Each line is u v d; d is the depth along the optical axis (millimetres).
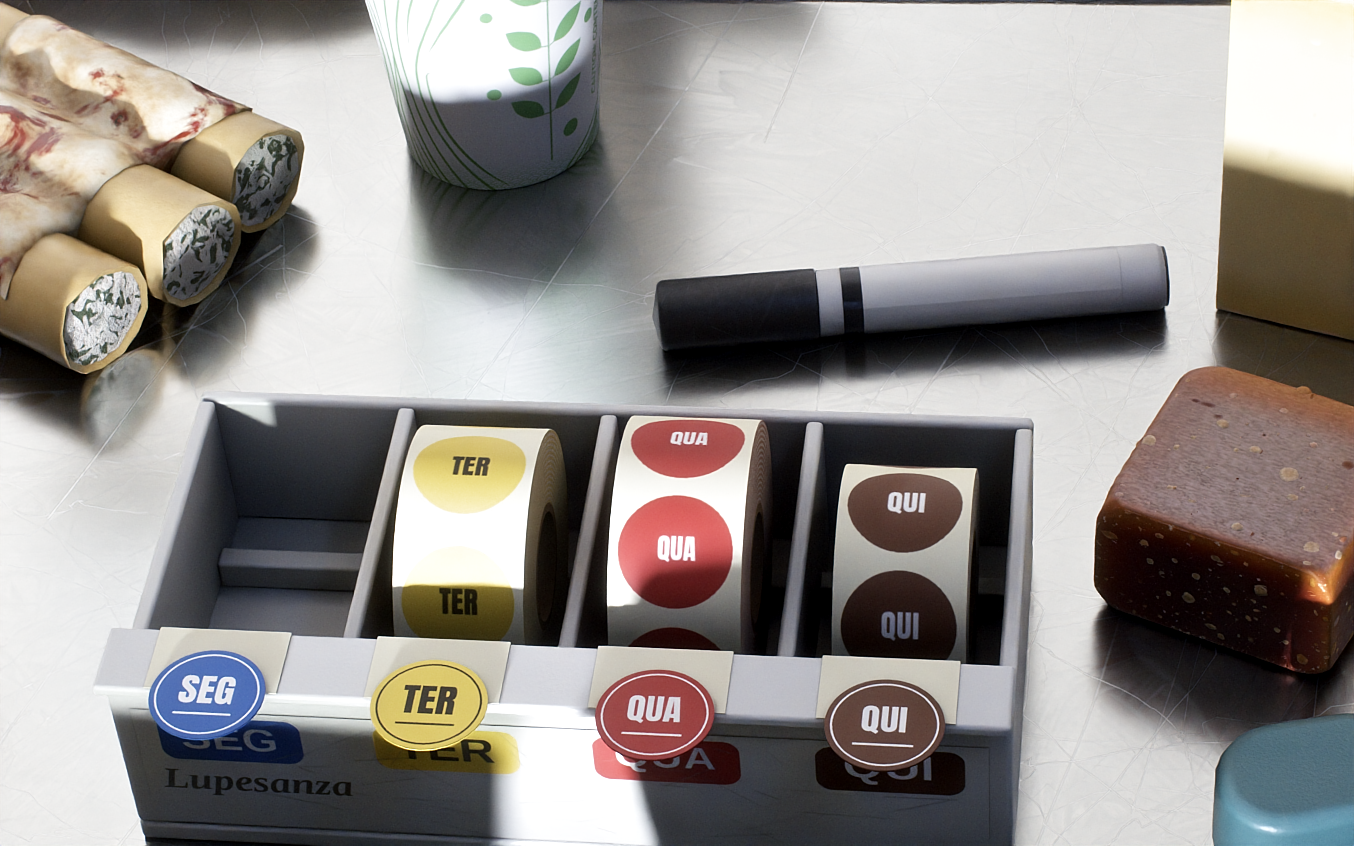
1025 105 985
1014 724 769
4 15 1001
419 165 986
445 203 973
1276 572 811
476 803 796
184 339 942
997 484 844
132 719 791
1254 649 832
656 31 1020
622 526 784
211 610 859
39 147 952
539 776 787
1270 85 865
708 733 771
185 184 945
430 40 936
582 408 845
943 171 968
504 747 782
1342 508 818
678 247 953
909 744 746
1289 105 867
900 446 839
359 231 968
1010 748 763
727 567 780
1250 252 903
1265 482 826
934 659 786
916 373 912
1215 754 815
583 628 802
